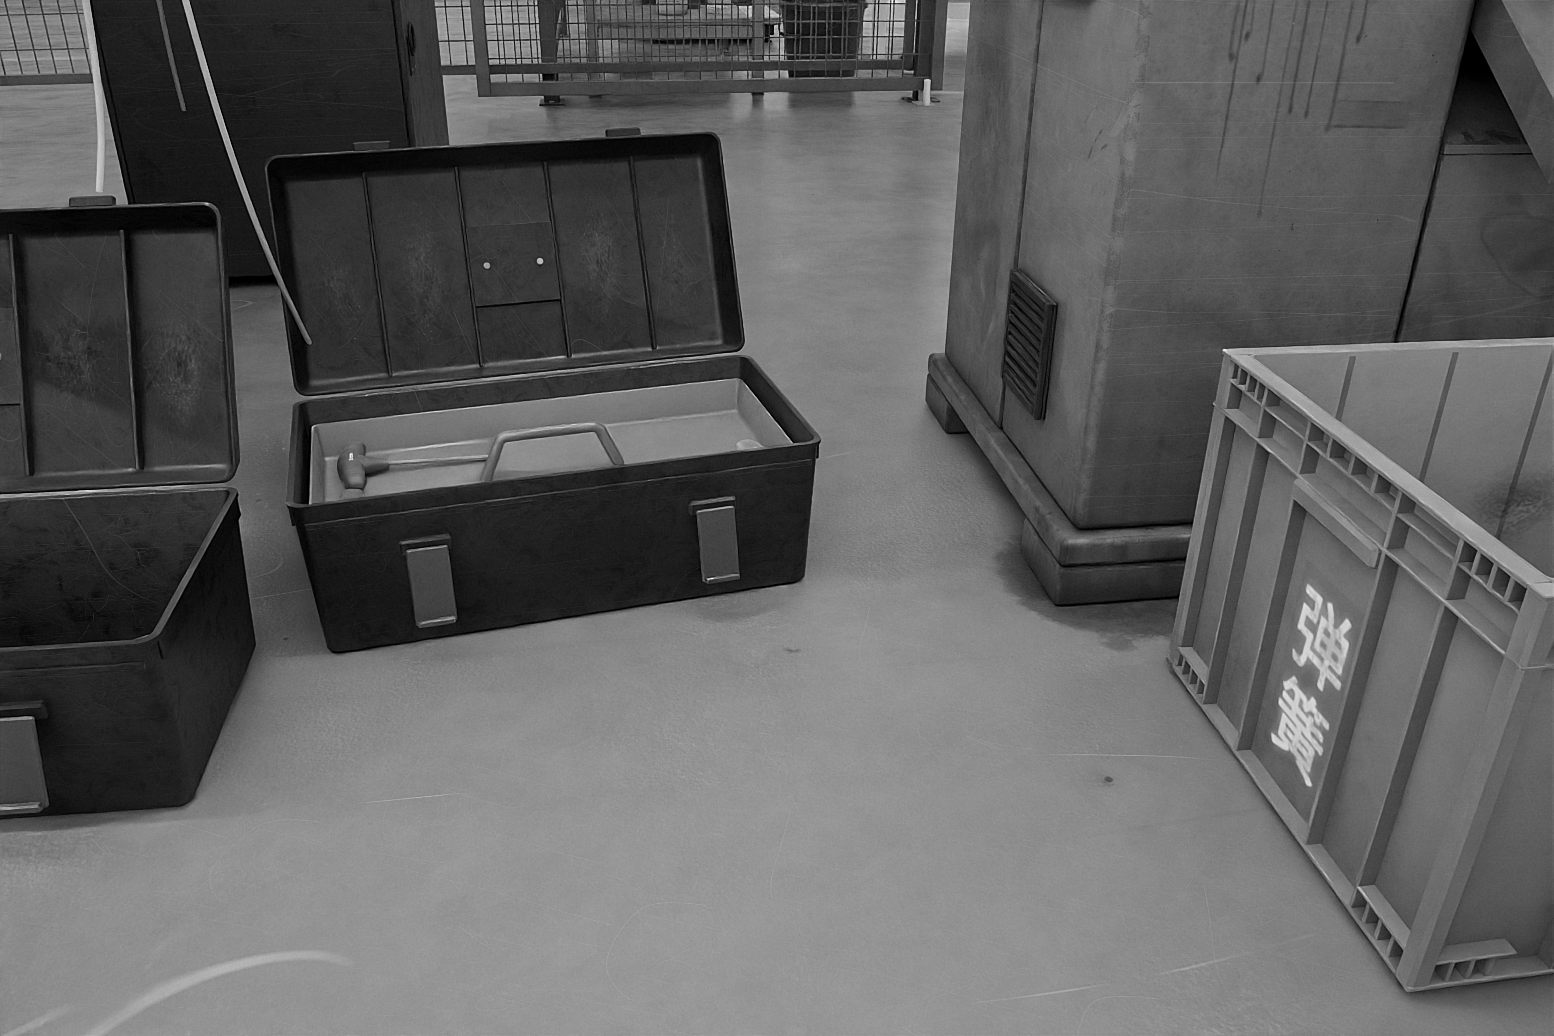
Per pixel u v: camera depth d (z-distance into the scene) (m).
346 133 2.111
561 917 0.889
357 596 1.157
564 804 0.997
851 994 0.830
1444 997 0.827
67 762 0.948
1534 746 0.747
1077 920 0.890
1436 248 1.161
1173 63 1.047
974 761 1.049
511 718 1.097
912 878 0.926
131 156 2.080
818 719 1.100
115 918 0.881
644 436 1.382
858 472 1.551
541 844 0.955
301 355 1.340
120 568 1.142
